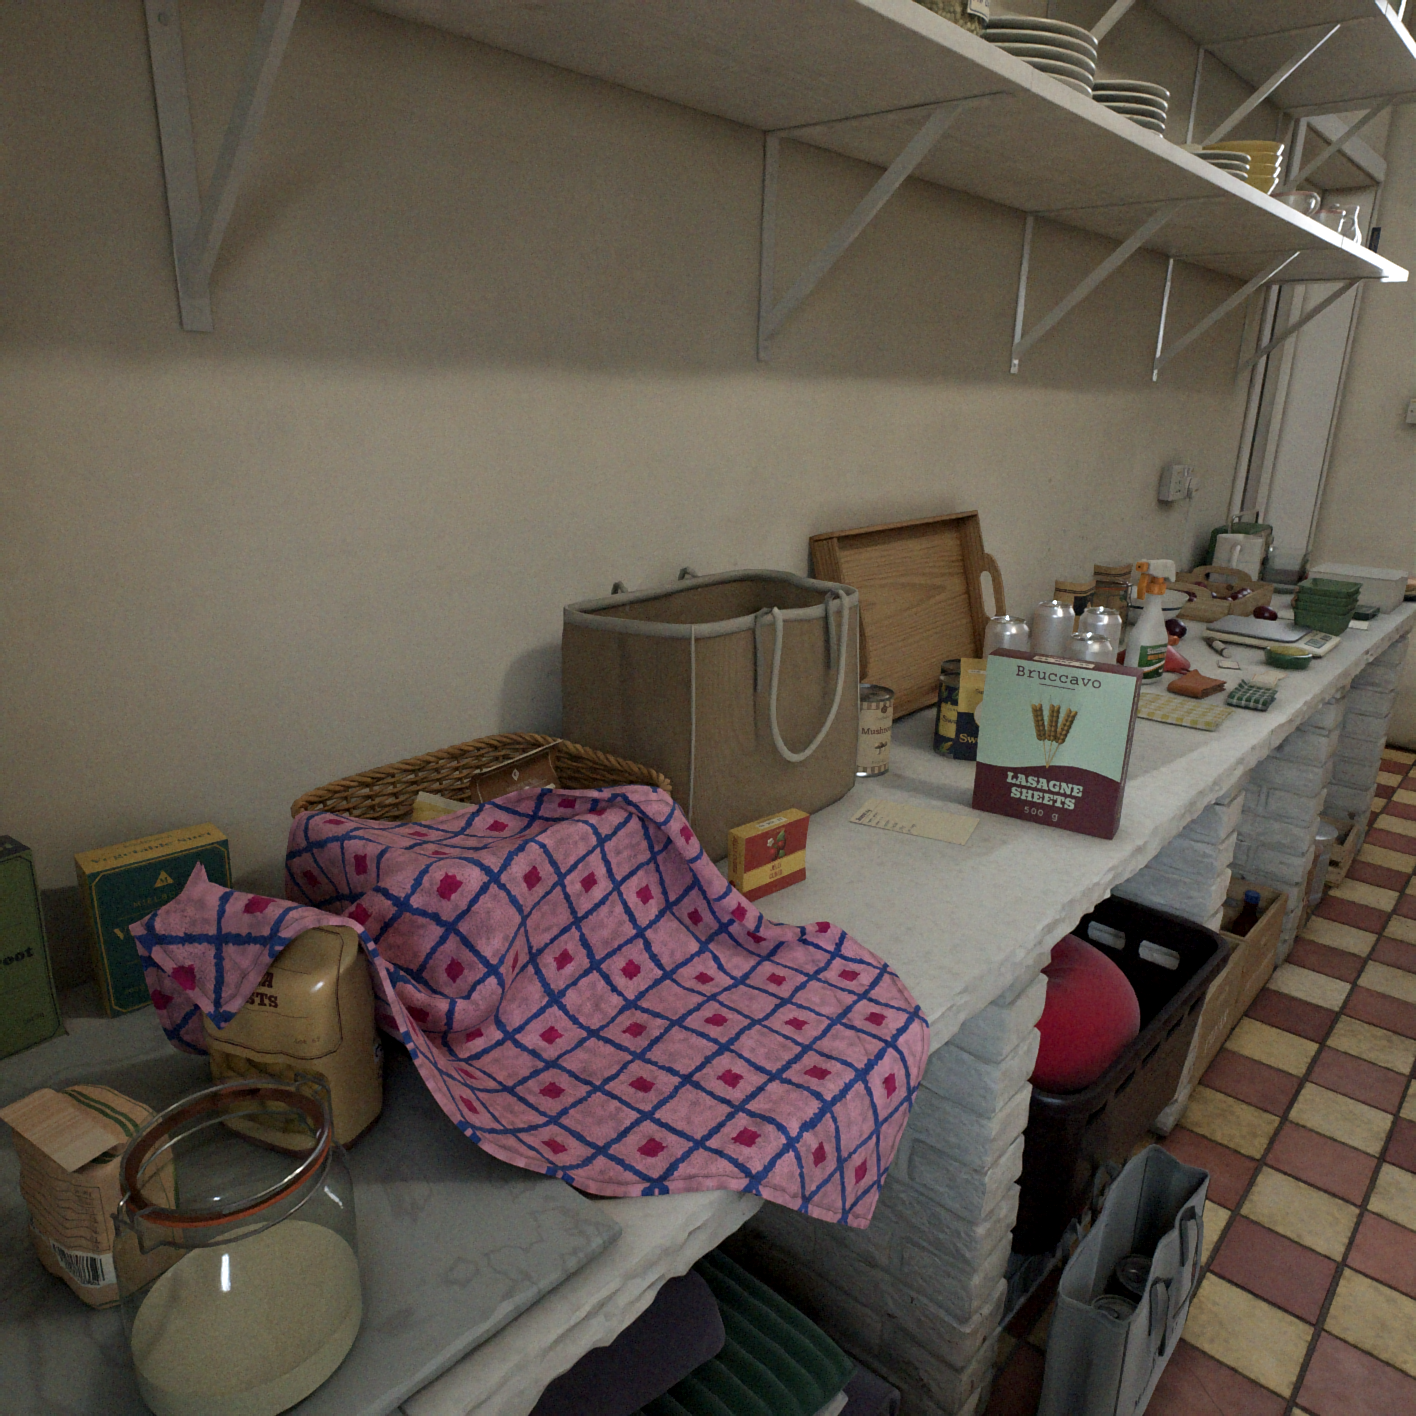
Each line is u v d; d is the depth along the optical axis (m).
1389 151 3.635
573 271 1.117
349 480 0.974
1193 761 1.495
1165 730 1.631
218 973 0.640
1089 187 1.591
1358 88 2.517
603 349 1.171
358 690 1.028
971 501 1.902
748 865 1.037
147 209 0.800
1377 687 2.895
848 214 1.452
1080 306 2.072
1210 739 1.594
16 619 0.793
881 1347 1.344
